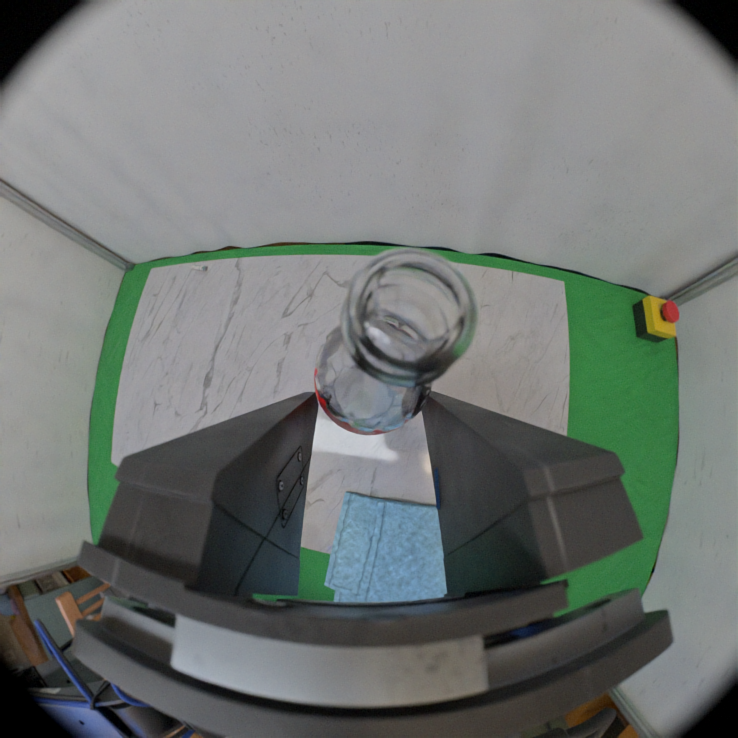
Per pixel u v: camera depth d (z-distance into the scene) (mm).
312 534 371
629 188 195
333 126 224
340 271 442
